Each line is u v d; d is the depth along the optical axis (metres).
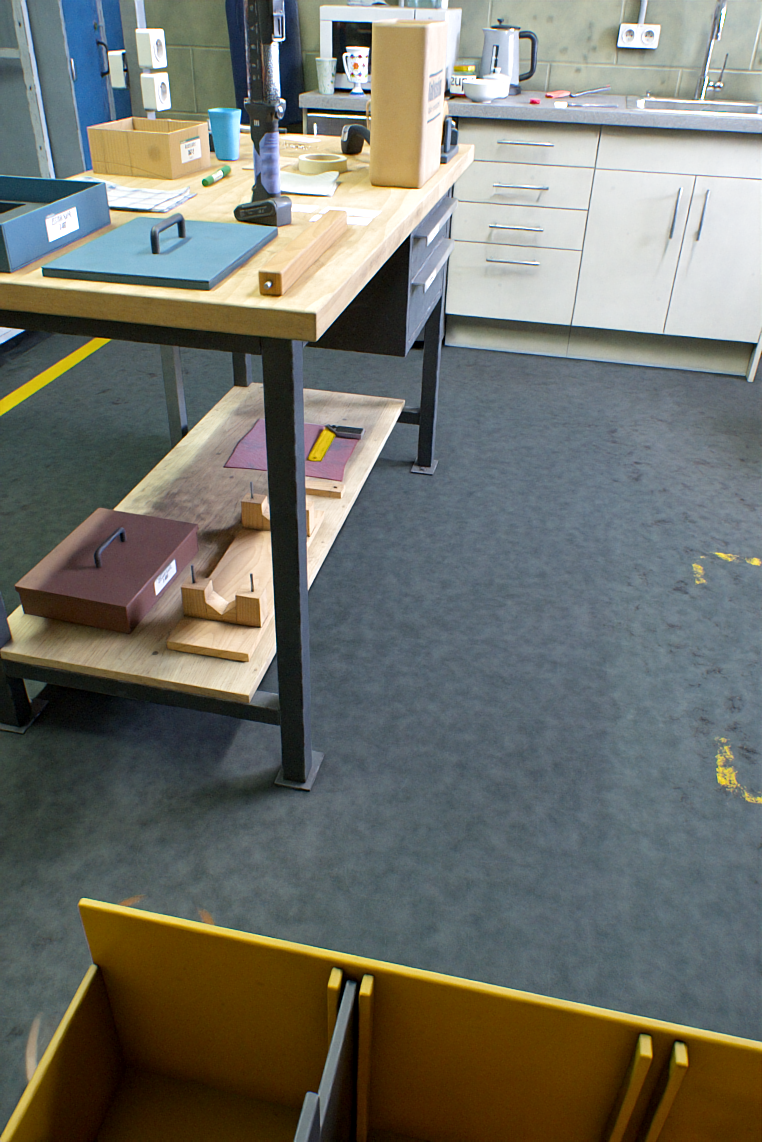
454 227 3.315
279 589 1.384
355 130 2.014
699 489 2.632
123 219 1.468
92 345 3.532
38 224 1.234
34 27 3.207
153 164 1.758
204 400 3.098
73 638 1.650
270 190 1.425
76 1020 0.233
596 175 3.110
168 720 1.758
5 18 3.213
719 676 1.913
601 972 1.329
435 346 2.483
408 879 1.459
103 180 1.641
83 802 1.578
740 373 3.427
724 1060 0.207
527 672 1.908
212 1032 0.251
